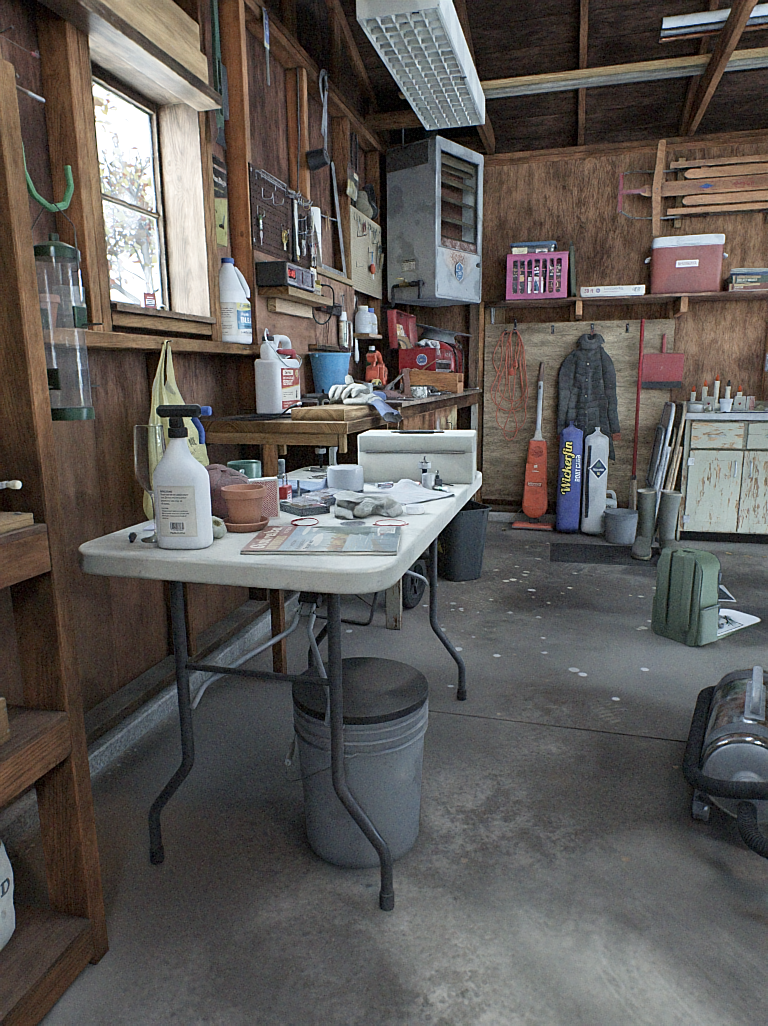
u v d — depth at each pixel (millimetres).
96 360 1962
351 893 1414
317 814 1494
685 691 2293
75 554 1915
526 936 1302
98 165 1806
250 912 1366
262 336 2533
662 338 4466
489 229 4624
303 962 1249
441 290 4147
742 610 3065
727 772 1507
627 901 1385
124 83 2103
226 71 2327
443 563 3562
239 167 2603
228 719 2136
